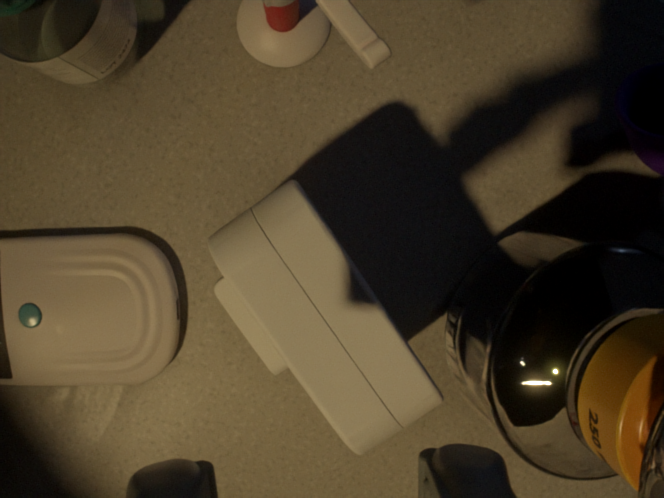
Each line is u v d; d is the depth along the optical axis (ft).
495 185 0.780
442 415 0.805
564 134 0.778
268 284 0.512
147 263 0.738
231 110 0.754
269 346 0.635
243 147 0.759
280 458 0.800
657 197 0.793
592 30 0.767
